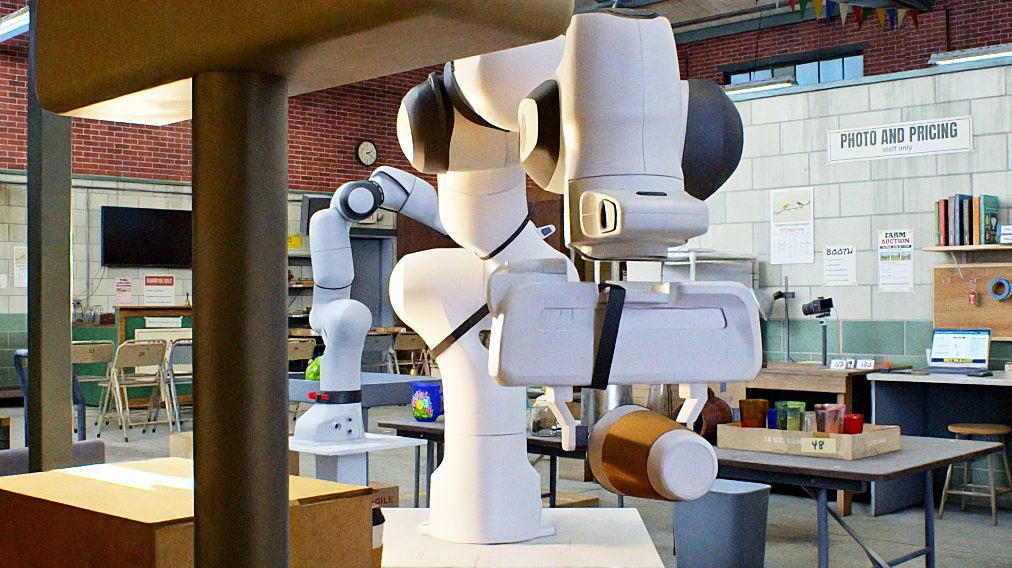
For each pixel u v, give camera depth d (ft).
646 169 2.696
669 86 2.742
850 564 16.322
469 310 5.075
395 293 5.135
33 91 4.521
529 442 11.291
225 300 1.091
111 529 2.591
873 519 19.634
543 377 2.704
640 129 2.707
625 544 4.978
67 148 4.547
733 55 59.481
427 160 4.228
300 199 52.492
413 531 5.293
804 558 16.759
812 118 23.160
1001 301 20.382
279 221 1.119
